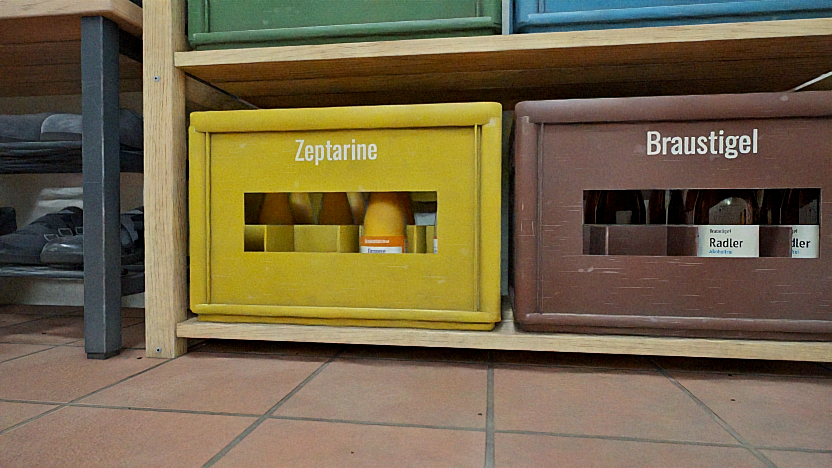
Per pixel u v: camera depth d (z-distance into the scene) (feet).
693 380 1.810
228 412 1.499
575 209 1.886
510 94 2.521
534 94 2.520
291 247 2.340
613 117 1.837
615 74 2.178
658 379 1.821
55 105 3.401
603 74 2.178
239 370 1.923
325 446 1.272
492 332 1.926
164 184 2.075
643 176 1.848
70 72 2.817
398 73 2.168
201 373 1.885
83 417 1.459
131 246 2.547
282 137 2.051
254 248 2.405
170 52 2.061
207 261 2.085
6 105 3.457
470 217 1.944
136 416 1.467
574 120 1.858
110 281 2.084
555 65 2.055
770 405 1.563
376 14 1.983
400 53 1.933
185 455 1.222
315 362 2.035
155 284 2.090
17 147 2.159
